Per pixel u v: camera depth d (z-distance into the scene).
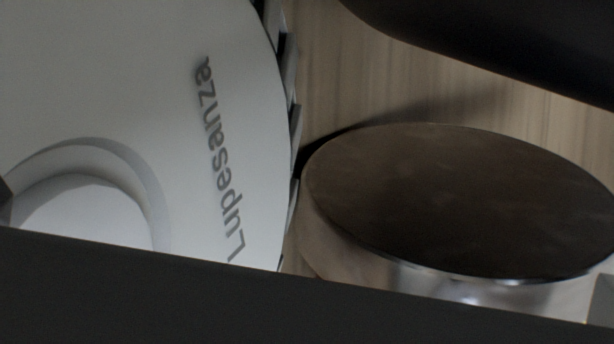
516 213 0.310
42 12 0.204
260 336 0.100
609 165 0.421
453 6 0.269
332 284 0.109
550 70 0.269
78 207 0.213
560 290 0.293
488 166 0.325
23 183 0.210
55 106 0.209
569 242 0.303
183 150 0.230
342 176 0.313
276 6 0.245
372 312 0.106
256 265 0.251
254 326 0.101
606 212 0.315
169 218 0.231
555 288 0.292
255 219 0.248
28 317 0.097
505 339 0.105
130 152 0.222
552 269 0.294
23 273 0.102
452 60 0.354
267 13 0.241
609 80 0.260
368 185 0.312
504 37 0.267
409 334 0.104
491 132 0.338
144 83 0.220
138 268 0.106
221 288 0.105
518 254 0.297
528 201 0.314
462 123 0.364
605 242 0.305
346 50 0.325
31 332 0.095
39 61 0.205
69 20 0.207
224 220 0.241
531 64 0.271
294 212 0.327
